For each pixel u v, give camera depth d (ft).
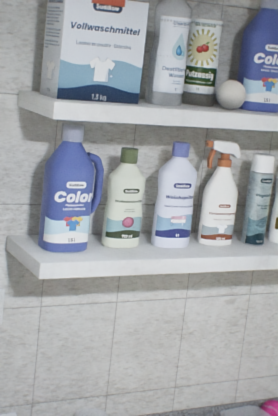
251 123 5.915
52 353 6.447
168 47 5.751
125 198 5.924
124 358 6.765
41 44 5.852
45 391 6.494
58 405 6.577
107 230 5.963
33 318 6.304
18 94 5.857
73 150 5.622
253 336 7.339
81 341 6.543
